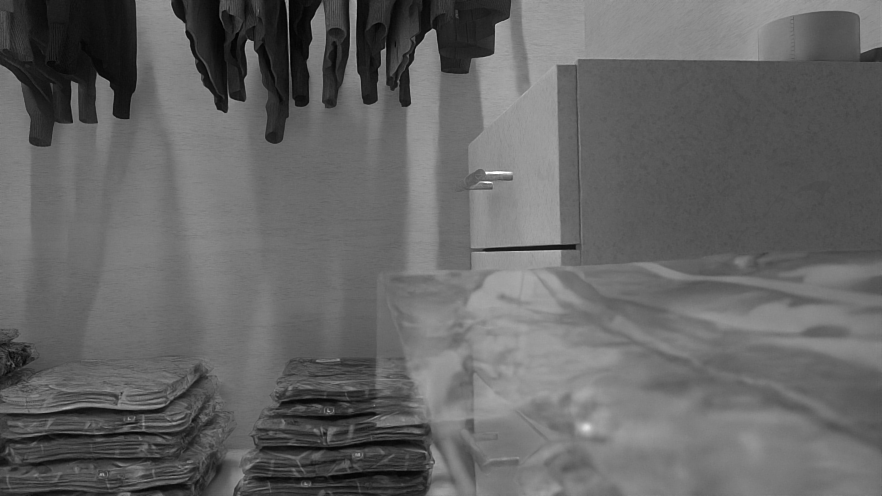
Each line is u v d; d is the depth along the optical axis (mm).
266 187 1691
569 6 1785
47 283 1630
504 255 827
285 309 1695
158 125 1662
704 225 622
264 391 1689
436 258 1740
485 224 938
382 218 1725
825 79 636
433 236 1740
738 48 1093
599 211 610
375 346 1721
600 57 1685
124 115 1593
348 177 1715
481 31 1449
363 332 1718
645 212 615
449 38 1544
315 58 1707
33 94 1475
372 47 1409
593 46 1731
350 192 1716
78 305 1638
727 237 624
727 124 625
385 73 1727
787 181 631
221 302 1677
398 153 1730
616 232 612
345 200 1714
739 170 626
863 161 640
